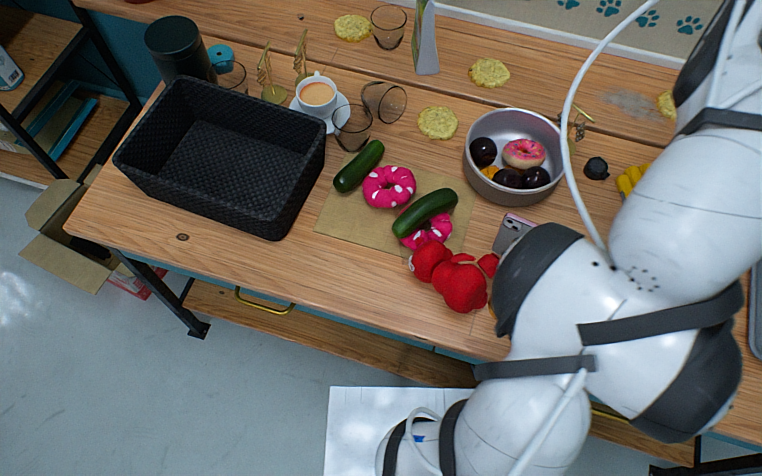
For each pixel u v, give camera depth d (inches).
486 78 50.41
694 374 16.07
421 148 47.07
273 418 65.84
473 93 50.27
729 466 49.65
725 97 17.18
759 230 15.34
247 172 45.29
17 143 69.78
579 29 51.91
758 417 37.08
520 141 45.42
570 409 17.70
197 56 44.64
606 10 49.36
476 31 54.01
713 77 17.05
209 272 41.42
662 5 47.35
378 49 52.64
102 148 77.63
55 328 70.57
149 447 64.12
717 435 41.71
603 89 50.77
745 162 15.59
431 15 45.01
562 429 17.43
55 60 65.80
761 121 16.05
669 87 51.03
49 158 67.95
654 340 16.58
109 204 43.97
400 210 43.95
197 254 42.04
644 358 16.63
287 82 50.29
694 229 15.11
